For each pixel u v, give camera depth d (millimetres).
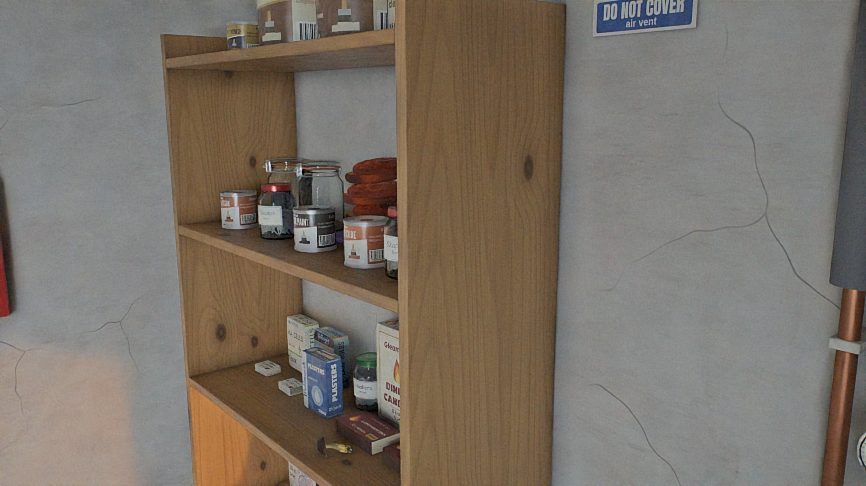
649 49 952
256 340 1714
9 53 1461
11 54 1463
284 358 1733
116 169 1627
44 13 1490
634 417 1046
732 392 920
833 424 769
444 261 963
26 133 1502
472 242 992
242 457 1736
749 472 915
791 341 853
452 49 918
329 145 1598
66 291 1596
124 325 1689
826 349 822
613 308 1052
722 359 926
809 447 853
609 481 1101
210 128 1564
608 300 1058
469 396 1034
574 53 1047
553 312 1129
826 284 813
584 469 1138
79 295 1615
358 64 1338
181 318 1605
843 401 759
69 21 1522
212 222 1580
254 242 1350
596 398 1099
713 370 937
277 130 1667
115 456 1721
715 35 878
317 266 1148
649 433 1028
